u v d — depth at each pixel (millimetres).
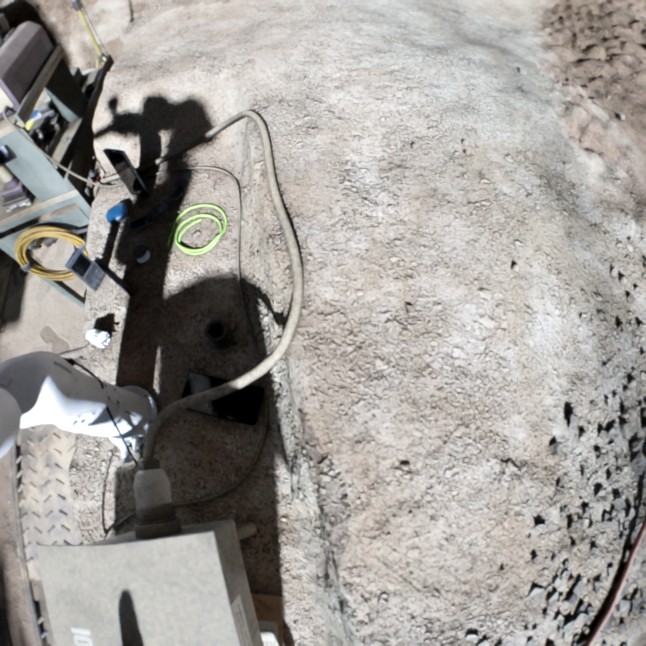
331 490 425
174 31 936
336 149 649
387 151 658
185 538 313
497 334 505
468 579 389
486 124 666
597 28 956
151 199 803
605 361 519
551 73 793
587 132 688
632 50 871
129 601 276
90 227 780
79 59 2052
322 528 464
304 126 681
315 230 570
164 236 762
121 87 778
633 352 528
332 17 924
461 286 529
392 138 672
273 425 614
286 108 708
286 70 761
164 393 640
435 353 490
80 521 547
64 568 291
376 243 559
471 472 433
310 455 449
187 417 625
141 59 843
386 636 363
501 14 1059
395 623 369
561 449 452
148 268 733
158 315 693
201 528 426
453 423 454
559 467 449
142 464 430
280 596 517
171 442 609
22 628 1087
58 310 1648
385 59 766
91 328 685
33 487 1328
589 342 531
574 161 652
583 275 570
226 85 802
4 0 1451
